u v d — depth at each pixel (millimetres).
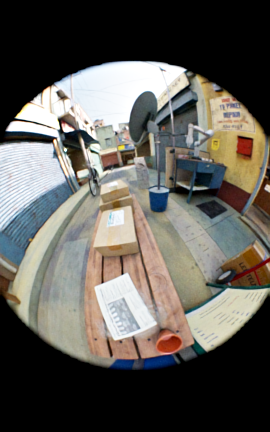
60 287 431
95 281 219
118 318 118
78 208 1780
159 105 1195
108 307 145
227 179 903
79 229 1129
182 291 390
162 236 841
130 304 153
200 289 351
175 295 156
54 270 572
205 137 531
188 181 1432
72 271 595
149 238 349
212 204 1119
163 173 3480
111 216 355
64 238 999
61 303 303
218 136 632
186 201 1311
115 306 149
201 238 703
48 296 306
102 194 401
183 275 486
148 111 390
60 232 1052
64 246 870
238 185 700
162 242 783
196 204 1196
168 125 1816
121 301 162
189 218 974
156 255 281
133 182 2673
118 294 180
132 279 223
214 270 414
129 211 366
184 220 964
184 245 699
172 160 1175
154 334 71
